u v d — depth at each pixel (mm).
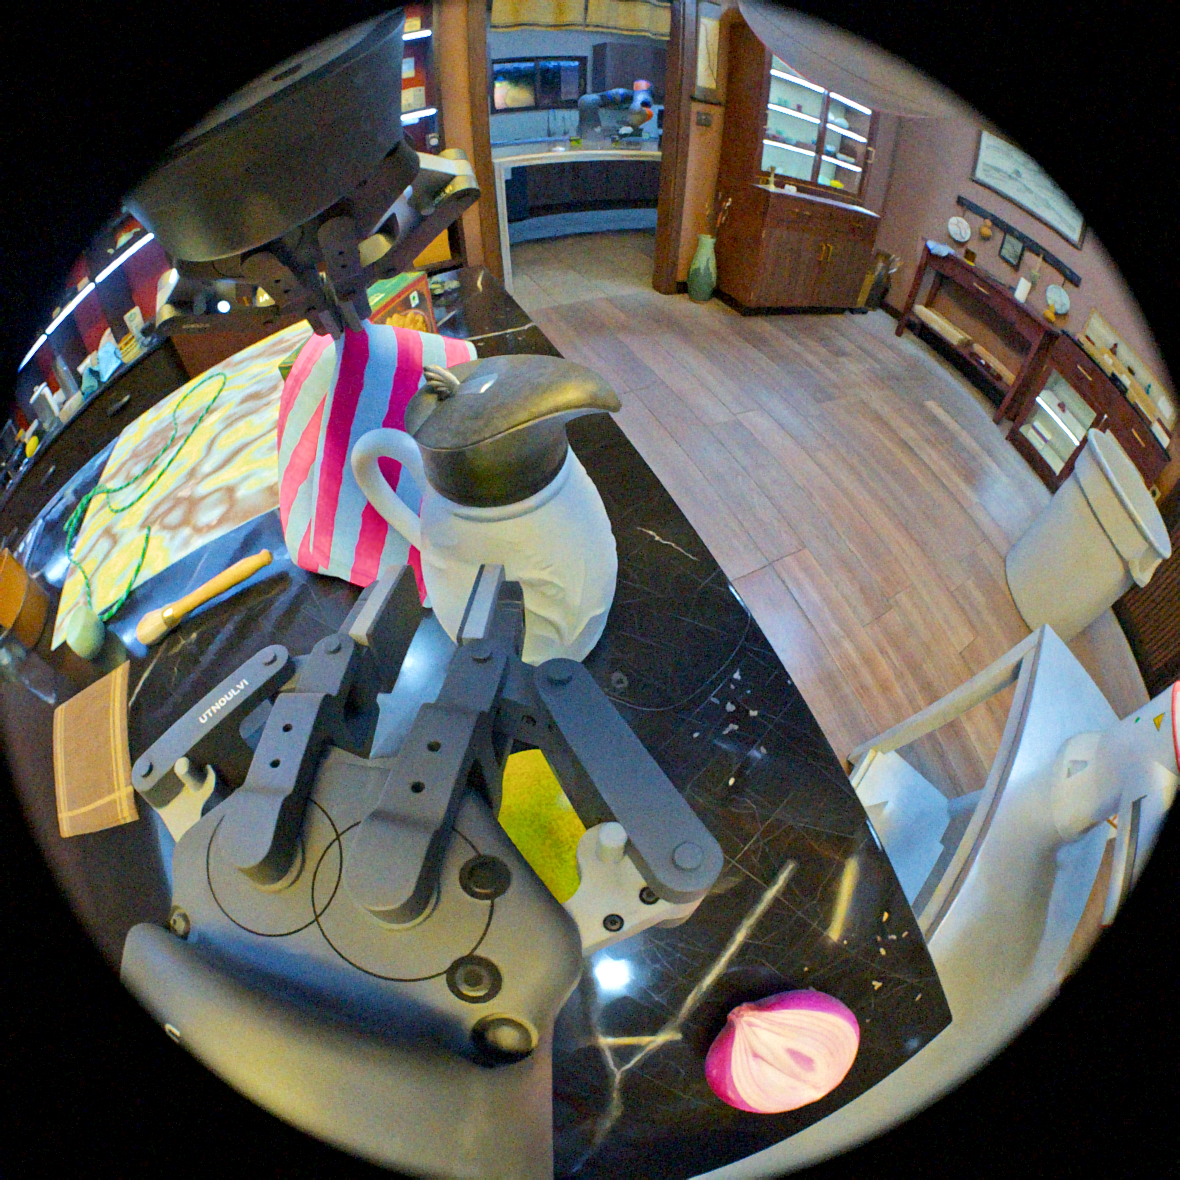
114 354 776
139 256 748
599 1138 105
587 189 3265
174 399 456
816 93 1151
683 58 981
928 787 817
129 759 196
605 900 66
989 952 228
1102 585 818
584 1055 142
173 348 972
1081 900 213
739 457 1551
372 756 225
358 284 139
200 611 268
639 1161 91
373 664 115
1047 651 412
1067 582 961
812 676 1133
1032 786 322
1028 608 1167
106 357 788
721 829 209
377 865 55
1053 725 357
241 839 52
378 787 75
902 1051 114
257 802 59
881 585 1282
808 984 157
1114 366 941
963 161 1097
